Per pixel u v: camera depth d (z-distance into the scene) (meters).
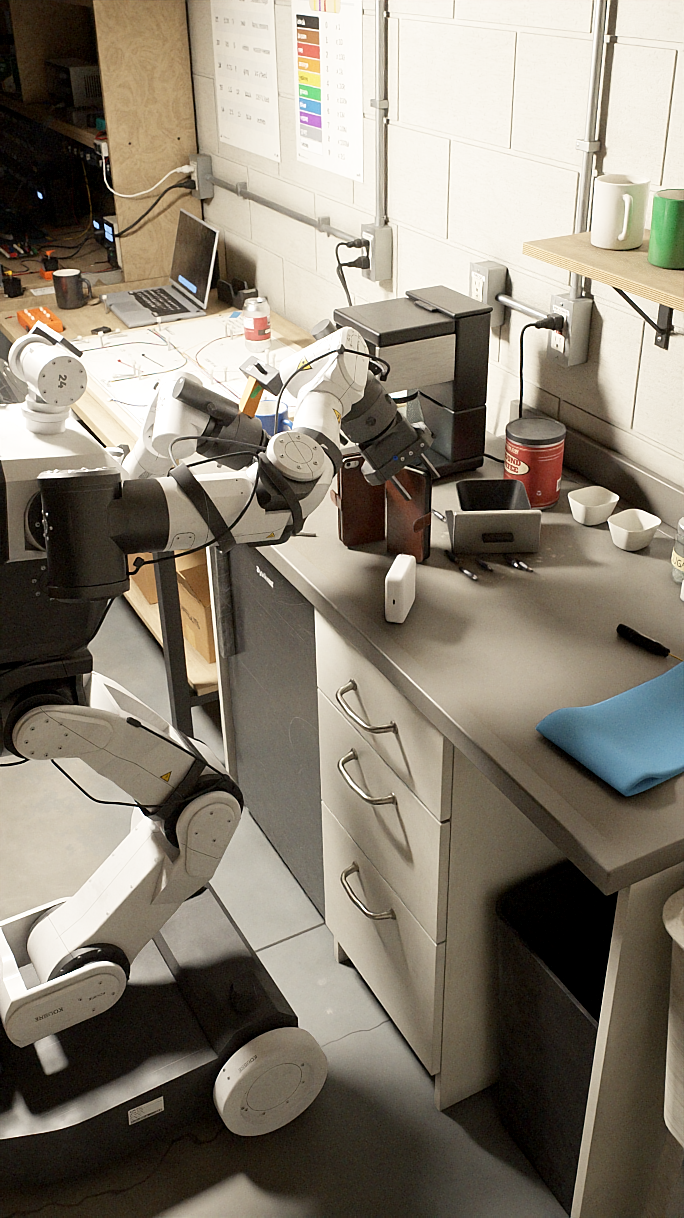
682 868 1.328
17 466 1.395
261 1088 1.926
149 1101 1.875
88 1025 1.974
